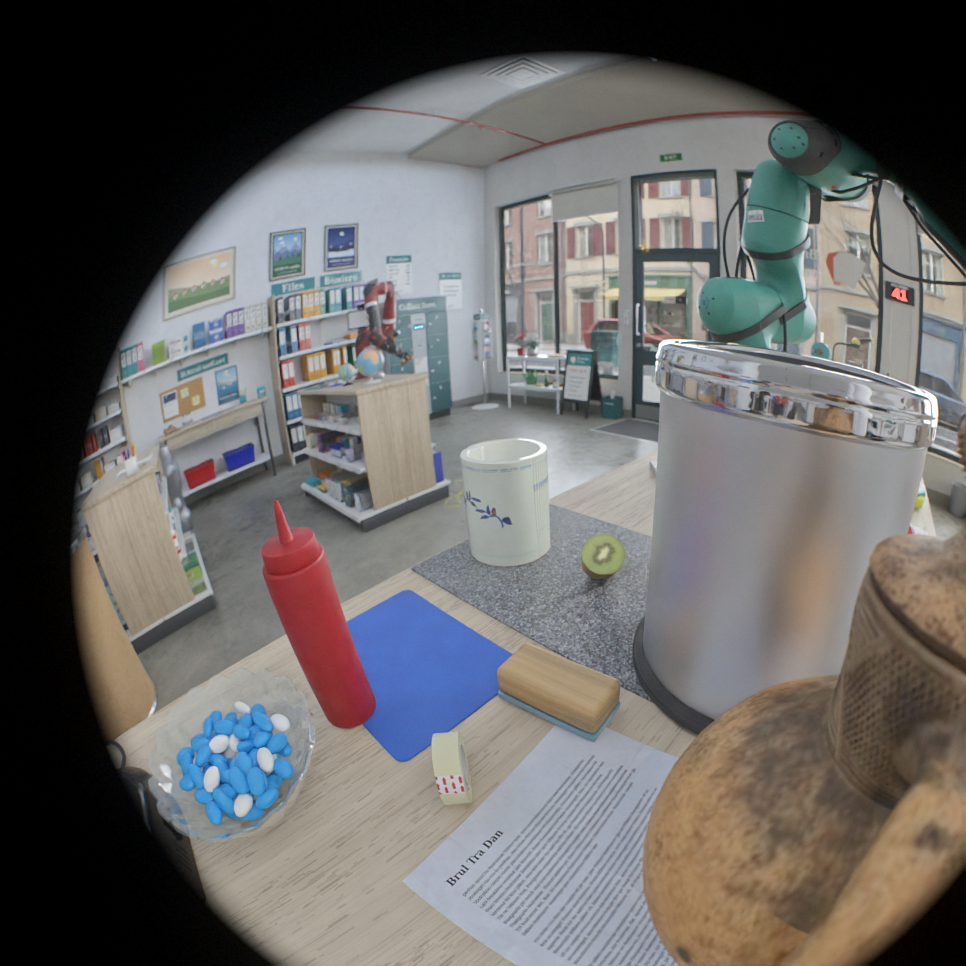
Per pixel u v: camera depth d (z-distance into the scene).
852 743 0.122
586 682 0.367
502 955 0.193
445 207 4.963
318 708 0.372
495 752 0.346
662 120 3.215
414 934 0.199
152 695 1.348
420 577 0.580
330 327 4.505
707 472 0.276
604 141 3.861
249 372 3.903
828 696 0.166
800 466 0.231
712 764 0.172
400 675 0.419
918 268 2.632
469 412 6.184
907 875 0.060
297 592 0.281
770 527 0.257
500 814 0.293
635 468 0.942
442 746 0.286
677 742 0.351
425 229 4.919
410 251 4.922
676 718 0.363
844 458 0.219
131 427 2.814
